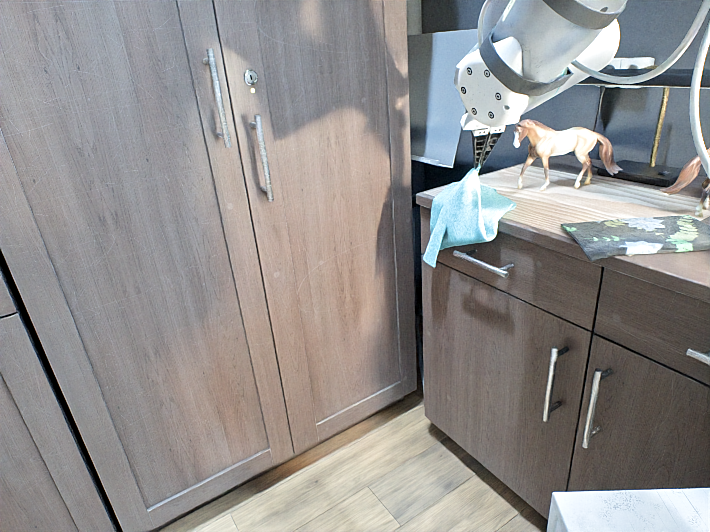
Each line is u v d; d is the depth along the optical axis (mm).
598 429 854
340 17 971
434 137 1274
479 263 937
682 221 804
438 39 1261
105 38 767
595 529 534
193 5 814
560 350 861
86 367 911
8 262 786
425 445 1387
